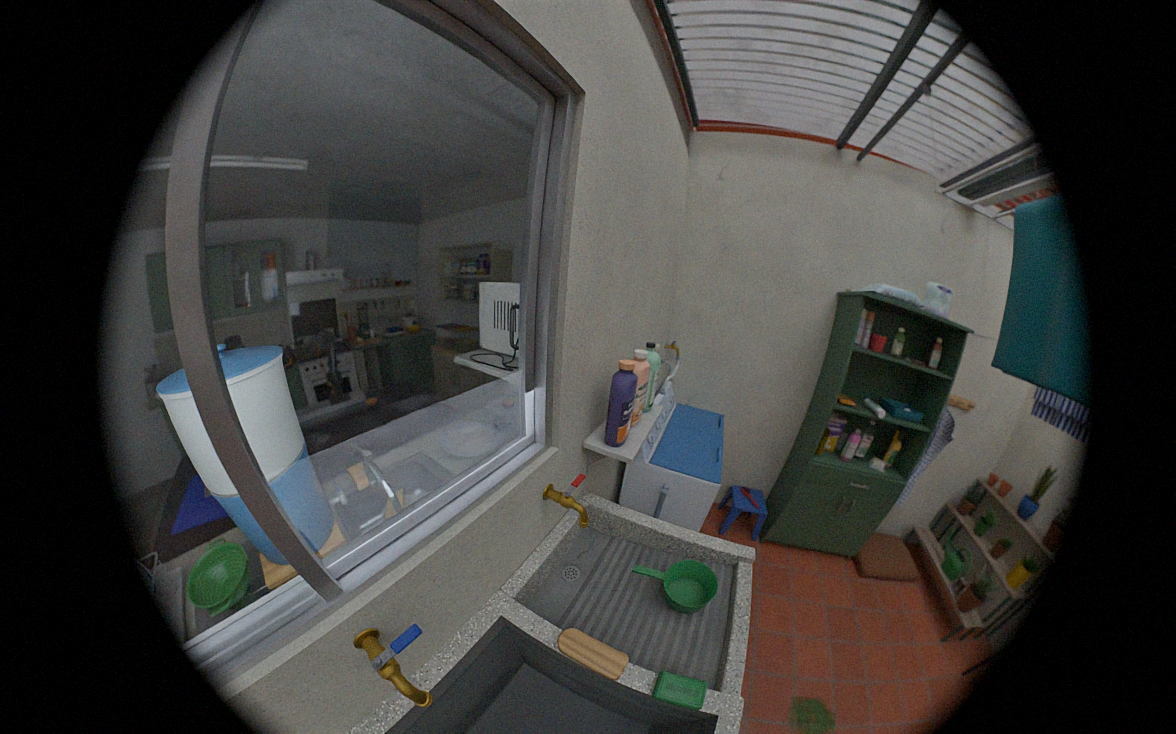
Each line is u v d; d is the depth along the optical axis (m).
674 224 1.273
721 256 1.471
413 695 0.141
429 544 0.325
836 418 1.278
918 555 0.910
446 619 0.337
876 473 1.005
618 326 0.823
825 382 1.232
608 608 0.542
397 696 0.188
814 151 0.987
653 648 0.422
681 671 0.353
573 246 0.497
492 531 0.446
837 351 1.136
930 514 0.955
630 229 0.740
